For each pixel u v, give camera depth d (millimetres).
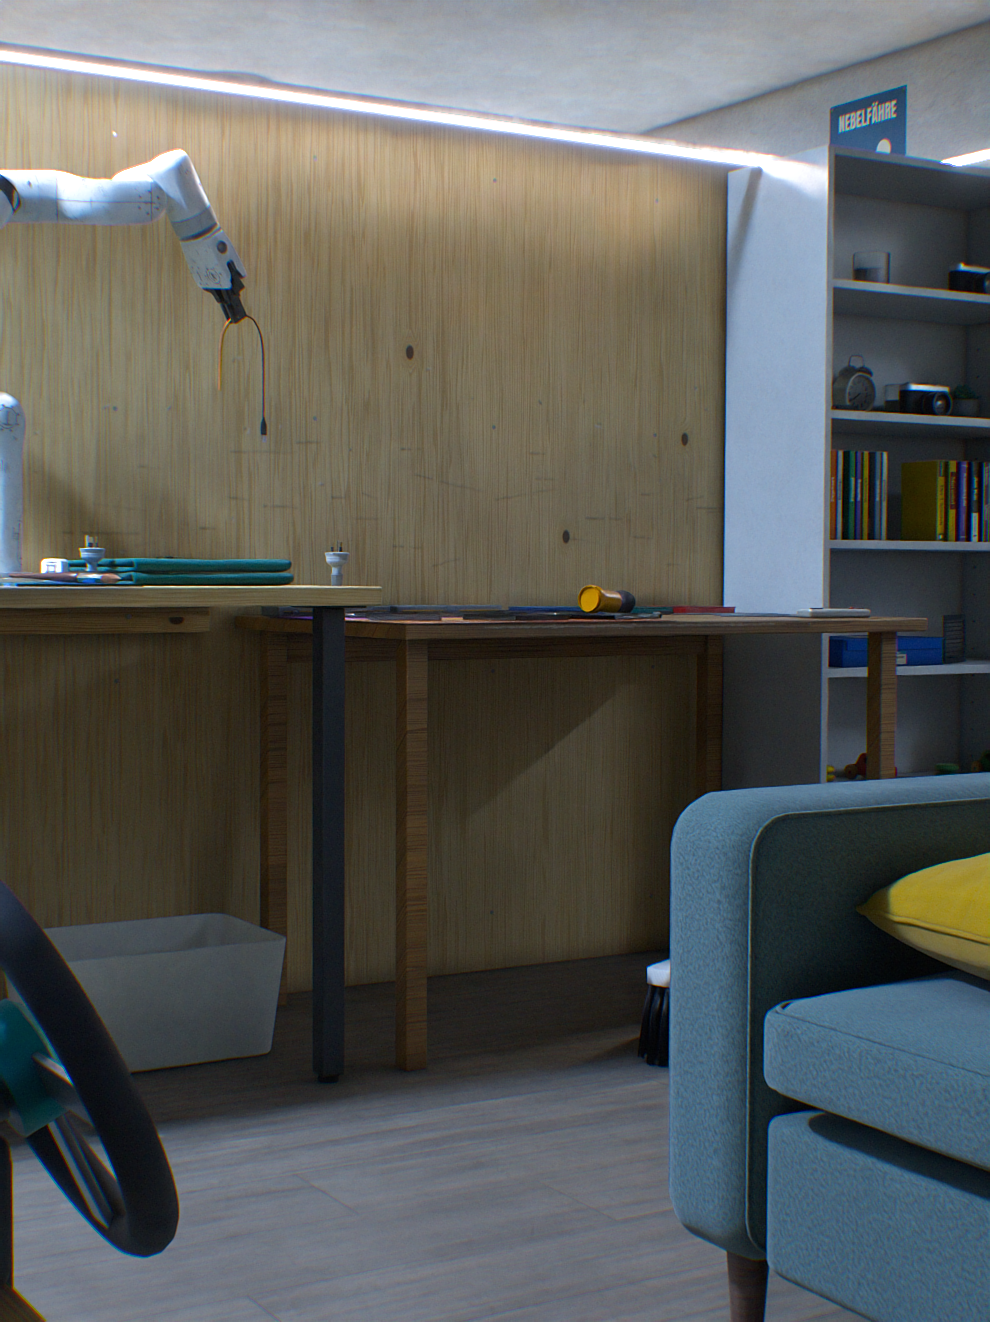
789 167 4102
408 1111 2989
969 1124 1635
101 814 3610
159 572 3043
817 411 4043
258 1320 2153
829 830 1952
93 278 3557
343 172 3809
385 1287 2254
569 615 3384
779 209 4133
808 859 1932
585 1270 2311
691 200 4244
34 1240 2407
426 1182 2642
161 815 3671
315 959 3155
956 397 4546
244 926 3480
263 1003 3313
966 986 1874
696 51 7231
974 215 4610
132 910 3649
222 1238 2417
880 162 4086
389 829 3925
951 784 2088
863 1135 1837
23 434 3306
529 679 4082
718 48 7189
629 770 4224
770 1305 2203
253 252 3718
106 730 3608
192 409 3668
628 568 4200
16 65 3468
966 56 6914
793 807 1949
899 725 4586
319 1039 3149
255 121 3708
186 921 3540
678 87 7768
